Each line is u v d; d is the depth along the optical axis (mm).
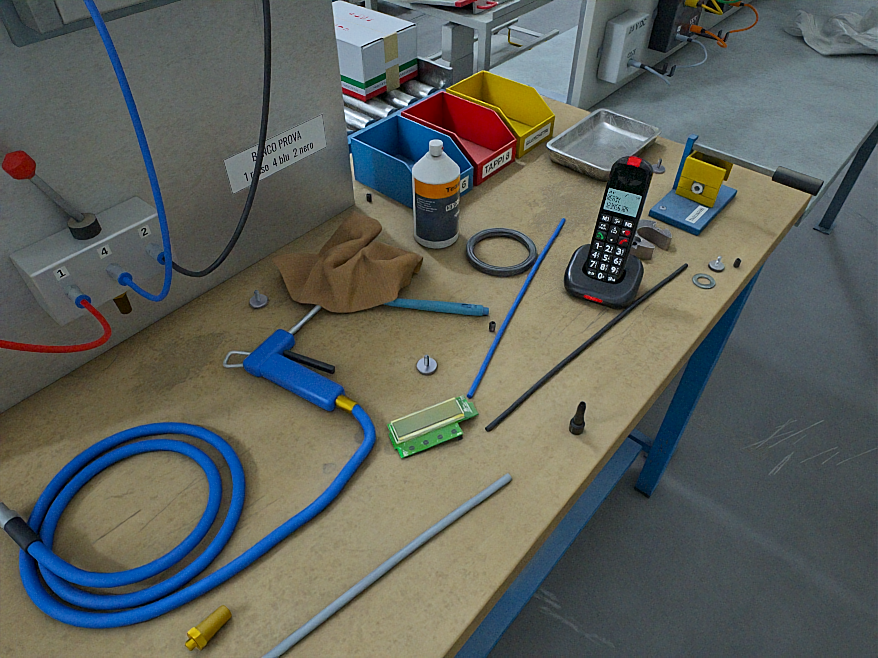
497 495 611
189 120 689
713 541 1521
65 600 535
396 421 664
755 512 1575
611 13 1178
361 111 1566
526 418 677
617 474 1449
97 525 590
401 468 633
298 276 822
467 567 561
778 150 1179
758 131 1231
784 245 2349
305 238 906
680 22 1334
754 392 1849
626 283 792
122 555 569
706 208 936
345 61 1508
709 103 1317
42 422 675
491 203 968
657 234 882
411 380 715
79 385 711
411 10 4153
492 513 598
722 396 1839
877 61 1469
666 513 1574
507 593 1256
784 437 1736
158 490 616
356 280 790
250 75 721
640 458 1689
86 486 619
